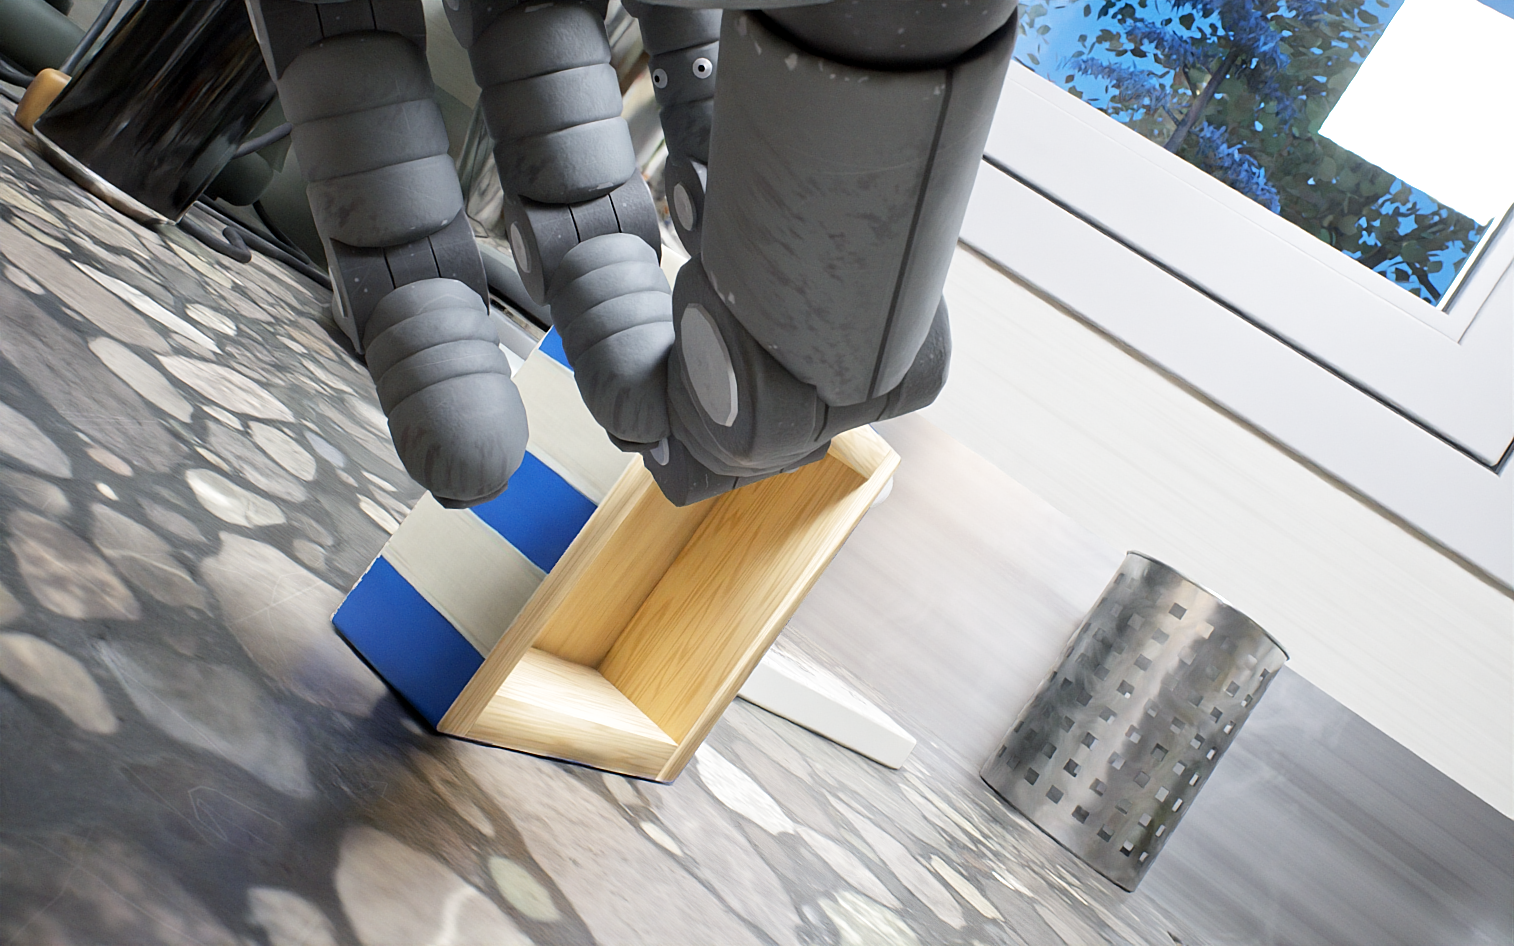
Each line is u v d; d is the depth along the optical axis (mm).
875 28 96
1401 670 882
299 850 137
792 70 100
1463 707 871
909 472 958
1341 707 878
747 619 268
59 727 127
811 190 108
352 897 135
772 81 102
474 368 149
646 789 254
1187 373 943
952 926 332
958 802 607
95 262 380
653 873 209
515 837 183
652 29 166
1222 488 927
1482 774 859
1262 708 885
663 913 195
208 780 138
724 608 271
